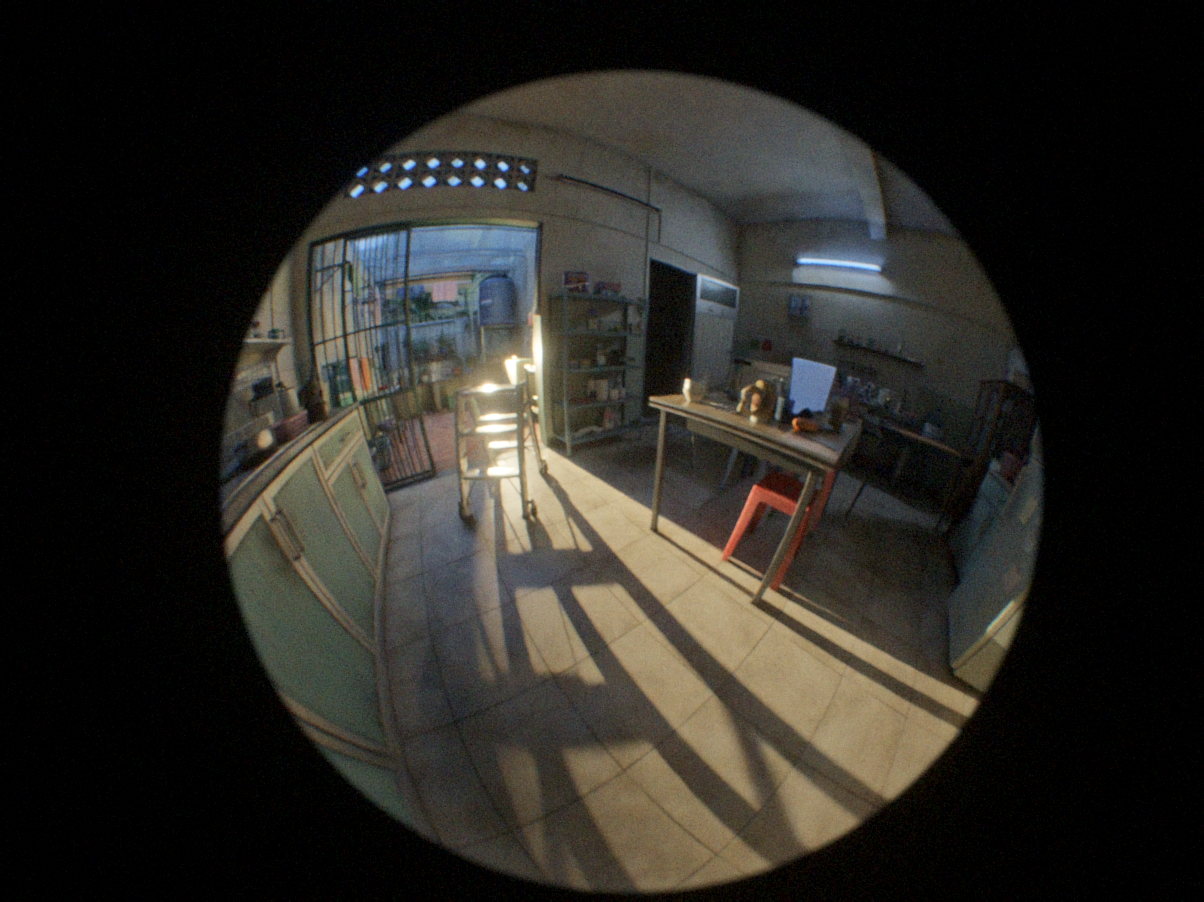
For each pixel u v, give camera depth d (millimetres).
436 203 895
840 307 2261
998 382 662
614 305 2284
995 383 710
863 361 2298
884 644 720
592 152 1238
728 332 3278
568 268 1834
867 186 736
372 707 356
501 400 4482
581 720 614
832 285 2197
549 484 1904
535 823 290
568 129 939
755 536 1460
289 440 411
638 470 2163
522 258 3349
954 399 1466
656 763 496
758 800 344
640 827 311
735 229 2691
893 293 1634
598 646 867
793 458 757
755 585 1134
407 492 1678
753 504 1100
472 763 412
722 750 517
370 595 708
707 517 1623
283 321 491
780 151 928
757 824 272
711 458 2458
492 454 1889
